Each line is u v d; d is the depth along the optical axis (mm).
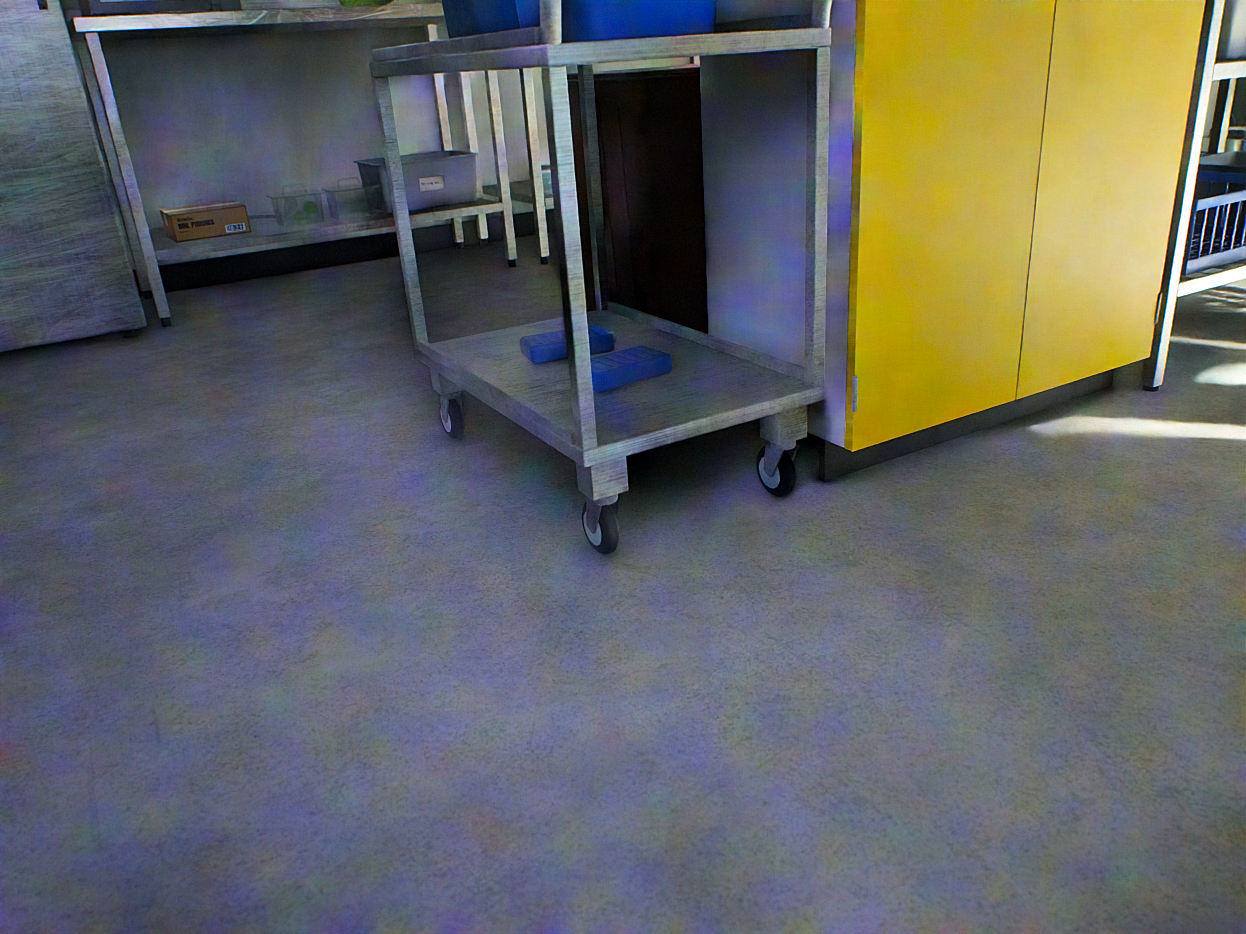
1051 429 1845
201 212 3156
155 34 3097
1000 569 1378
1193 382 2032
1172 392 1986
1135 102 1686
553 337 1793
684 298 2159
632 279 2151
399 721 1145
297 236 3226
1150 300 1893
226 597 1448
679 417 1456
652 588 1392
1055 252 1703
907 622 1269
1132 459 1695
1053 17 1526
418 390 2325
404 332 2850
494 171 4136
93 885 939
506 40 1231
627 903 878
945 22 1416
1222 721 1052
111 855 974
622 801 998
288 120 3666
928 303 1582
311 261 3865
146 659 1305
